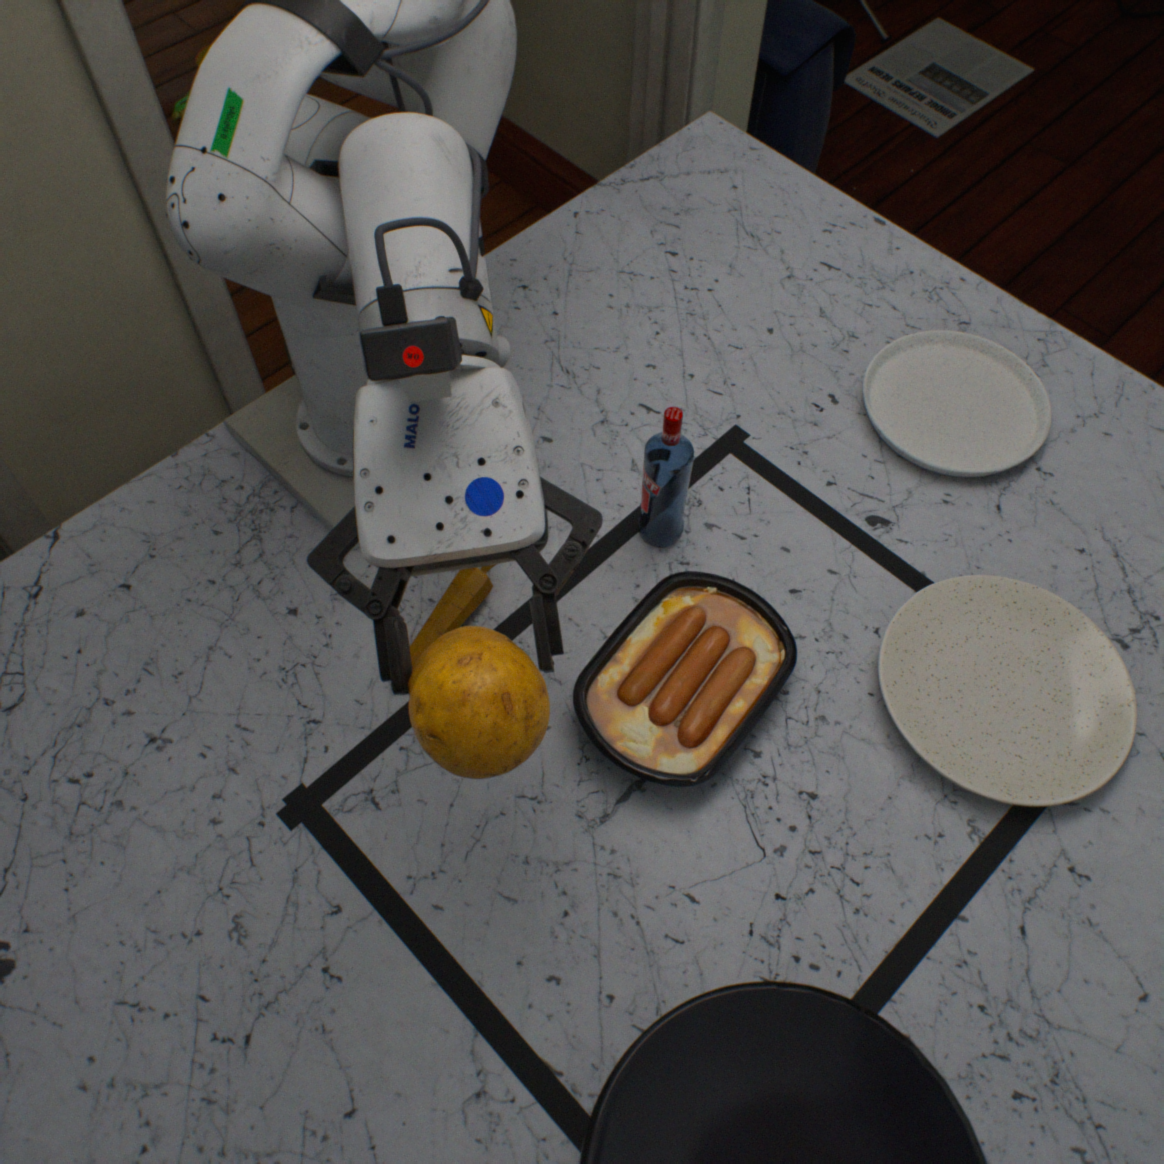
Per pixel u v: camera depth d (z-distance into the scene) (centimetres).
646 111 177.0
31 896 75.3
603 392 101.4
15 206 102.0
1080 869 78.0
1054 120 246.9
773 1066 68.4
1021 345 105.8
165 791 79.5
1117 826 79.8
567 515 57.0
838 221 115.0
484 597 87.2
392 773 80.7
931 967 74.1
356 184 56.7
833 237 113.6
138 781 79.9
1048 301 215.2
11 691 83.6
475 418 55.7
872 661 86.7
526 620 87.9
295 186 56.8
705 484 95.8
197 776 80.2
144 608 87.8
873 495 95.6
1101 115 247.9
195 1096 68.8
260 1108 68.6
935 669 85.4
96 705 83.1
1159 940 75.5
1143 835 79.5
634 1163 65.1
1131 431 100.2
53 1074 69.4
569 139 208.5
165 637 86.4
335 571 56.5
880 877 77.3
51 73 96.9
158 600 88.2
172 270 118.3
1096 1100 69.9
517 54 204.5
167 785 79.8
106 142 104.7
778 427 99.6
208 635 86.6
